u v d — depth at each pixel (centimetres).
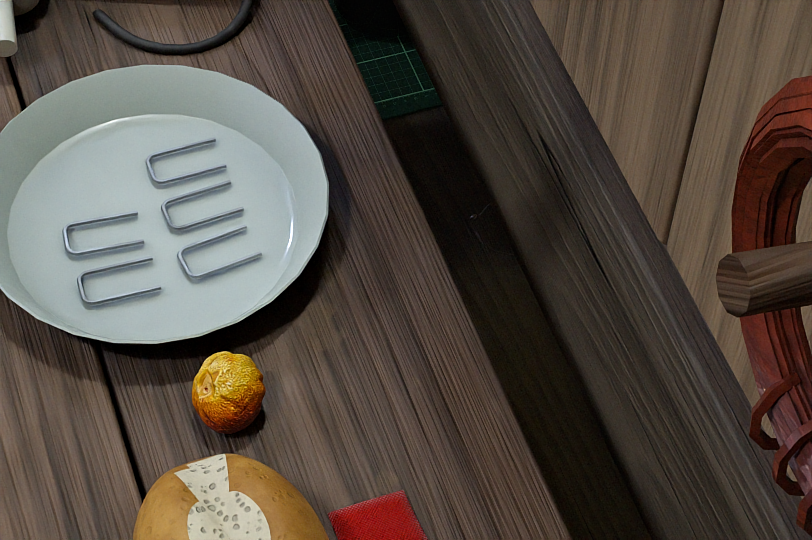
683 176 59.1
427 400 76.5
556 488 145.6
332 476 74.2
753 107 52.7
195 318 78.2
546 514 73.5
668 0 56.8
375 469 74.5
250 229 81.0
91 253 80.0
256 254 79.8
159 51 87.2
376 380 77.0
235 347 77.7
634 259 87.3
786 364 42.6
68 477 73.8
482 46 101.6
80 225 80.9
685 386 85.1
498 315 155.2
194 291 79.0
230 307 78.6
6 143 81.4
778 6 49.6
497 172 105.0
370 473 74.4
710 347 80.9
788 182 40.4
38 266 79.5
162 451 74.7
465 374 77.3
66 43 87.6
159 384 76.5
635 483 95.5
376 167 83.7
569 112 90.8
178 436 75.1
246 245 80.5
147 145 83.7
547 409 149.9
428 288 79.9
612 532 143.4
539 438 148.2
